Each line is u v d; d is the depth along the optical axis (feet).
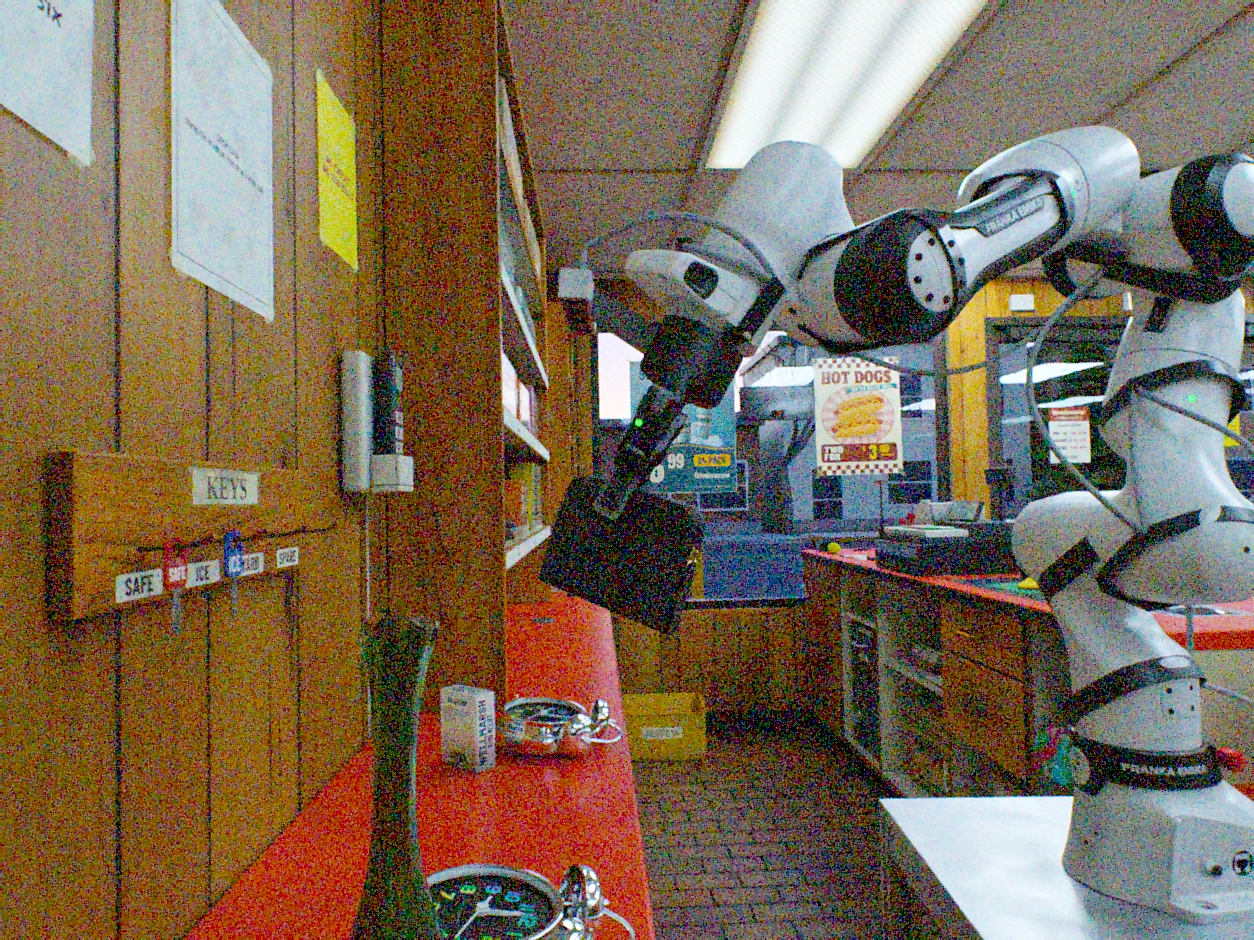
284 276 2.584
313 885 2.092
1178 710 2.474
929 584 8.322
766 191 2.082
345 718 3.118
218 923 1.912
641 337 2.138
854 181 9.447
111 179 1.655
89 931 1.536
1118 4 6.117
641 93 7.308
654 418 2.047
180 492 1.793
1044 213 2.181
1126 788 2.508
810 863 8.515
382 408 3.203
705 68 6.905
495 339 3.837
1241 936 2.260
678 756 11.895
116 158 1.674
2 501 1.332
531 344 5.806
